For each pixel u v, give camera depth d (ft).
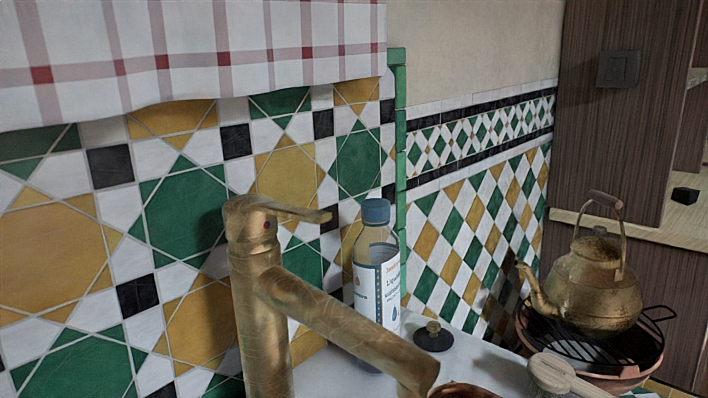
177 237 1.414
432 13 2.207
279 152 1.643
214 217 1.498
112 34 1.004
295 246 1.794
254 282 1.271
